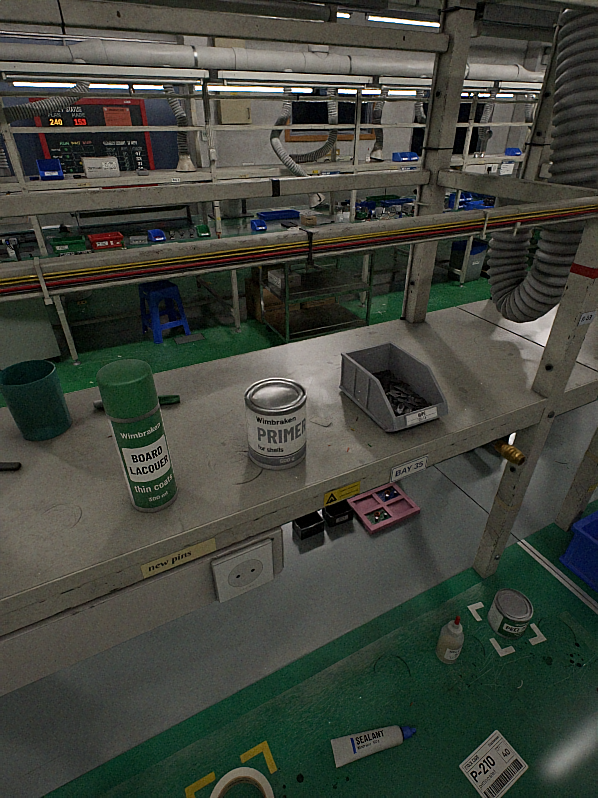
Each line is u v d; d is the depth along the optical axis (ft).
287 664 2.914
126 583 1.711
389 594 3.338
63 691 2.775
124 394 1.501
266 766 2.456
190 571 1.833
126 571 1.680
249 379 2.711
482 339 3.195
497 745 2.536
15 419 2.141
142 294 12.661
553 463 4.588
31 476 1.986
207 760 2.478
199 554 1.819
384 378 2.533
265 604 3.268
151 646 3.010
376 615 3.198
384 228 1.498
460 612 3.215
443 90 2.642
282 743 2.546
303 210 16.353
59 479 1.970
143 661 2.928
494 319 3.504
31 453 2.120
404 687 2.795
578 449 4.780
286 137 21.027
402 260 20.229
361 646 3.009
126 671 2.875
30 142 17.069
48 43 15.973
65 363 11.890
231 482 1.956
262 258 1.340
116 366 1.554
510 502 2.997
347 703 2.719
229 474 1.999
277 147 12.370
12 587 1.522
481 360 2.924
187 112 18.574
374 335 3.249
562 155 2.474
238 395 2.557
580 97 2.353
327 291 11.876
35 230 10.779
